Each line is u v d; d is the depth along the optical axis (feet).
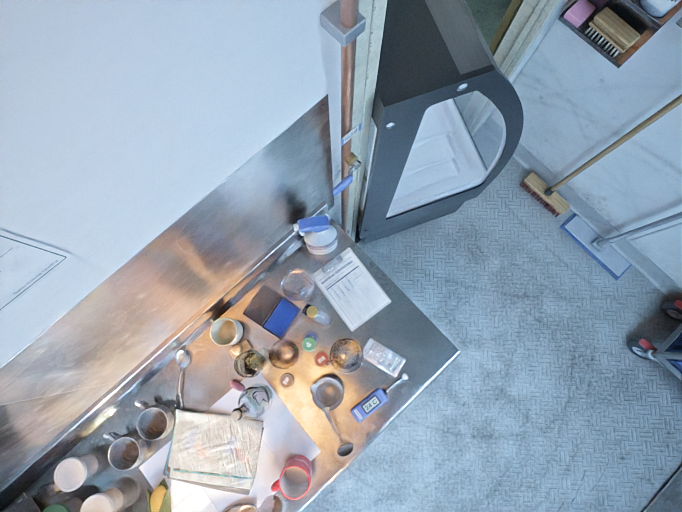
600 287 6.675
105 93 1.190
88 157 1.327
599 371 6.409
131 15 1.068
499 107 3.104
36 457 3.196
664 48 4.144
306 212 3.492
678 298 6.523
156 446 3.509
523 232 6.880
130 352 2.994
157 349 3.350
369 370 3.610
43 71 1.015
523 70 5.714
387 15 2.616
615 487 6.071
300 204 3.213
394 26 2.599
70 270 1.718
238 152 1.966
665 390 6.338
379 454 6.210
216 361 3.645
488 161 7.148
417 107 2.639
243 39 1.421
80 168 1.338
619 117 5.080
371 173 3.507
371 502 6.078
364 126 2.862
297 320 3.708
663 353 5.664
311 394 3.345
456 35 2.579
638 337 6.505
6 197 1.217
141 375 3.475
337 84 2.164
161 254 2.183
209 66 1.403
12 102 1.018
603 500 6.038
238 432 3.476
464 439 6.236
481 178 5.267
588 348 6.482
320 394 3.517
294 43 1.640
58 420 2.996
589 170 6.077
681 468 6.040
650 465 6.125
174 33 1.203
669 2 3.630
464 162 5.340
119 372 3.159
